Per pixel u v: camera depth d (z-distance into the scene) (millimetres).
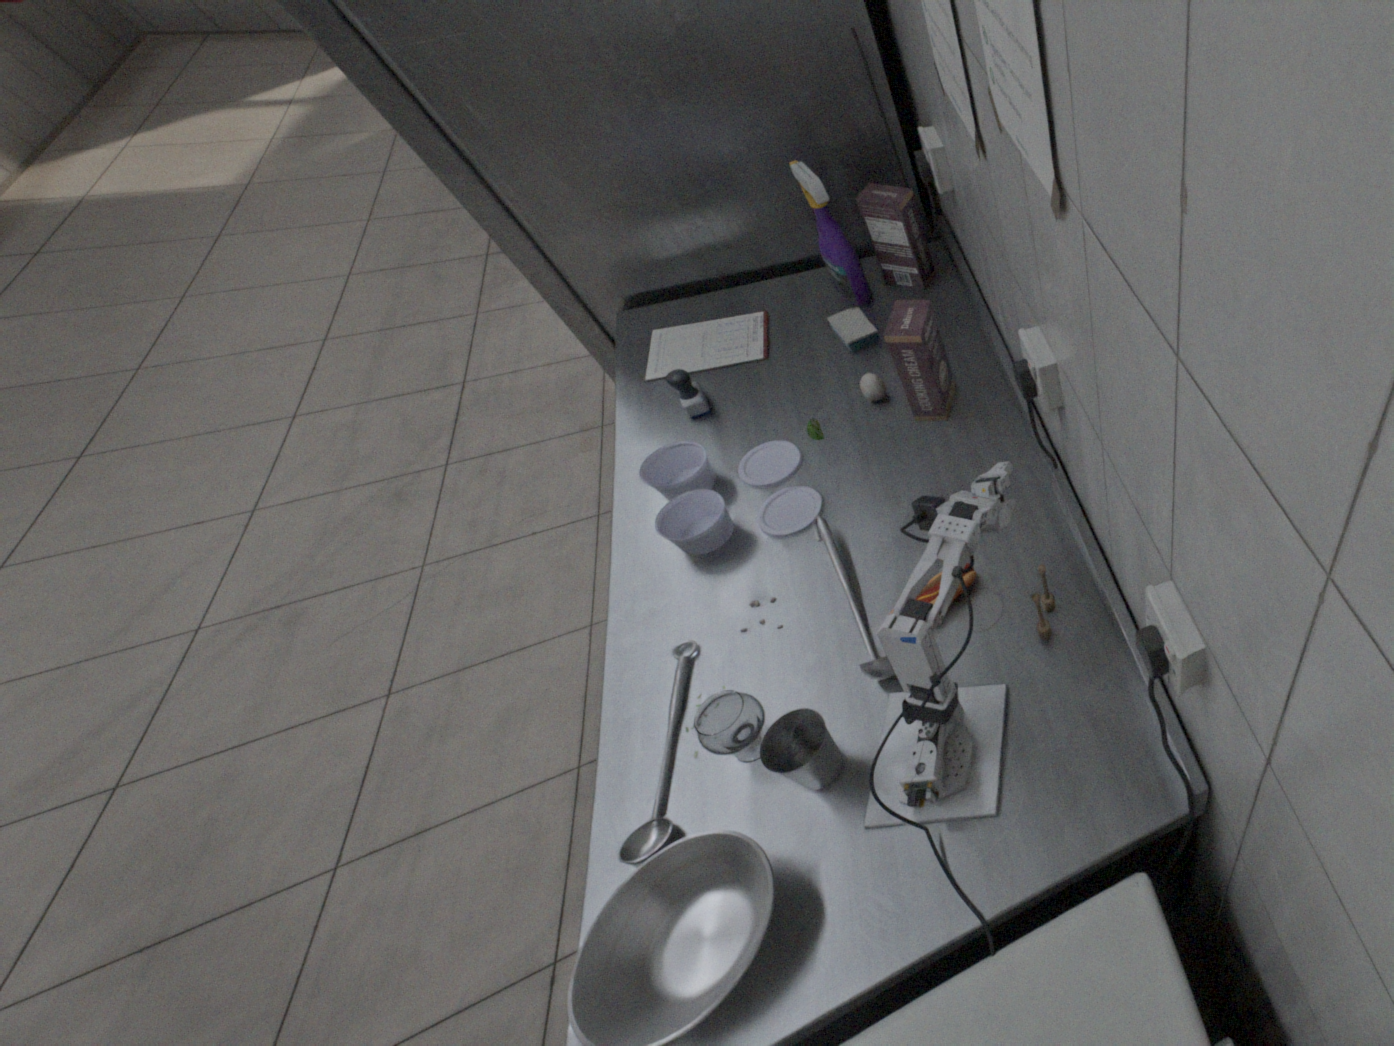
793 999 816
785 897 873
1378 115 258
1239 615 581
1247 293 392
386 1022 1562
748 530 1201
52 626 2121
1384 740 410
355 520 2308
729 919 860
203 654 2056
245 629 2096
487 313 2914
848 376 1432
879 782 939
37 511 2346
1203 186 402
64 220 3207
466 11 1212
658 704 1021
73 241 3127
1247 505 489
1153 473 692
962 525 873
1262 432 429
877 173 1596
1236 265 394
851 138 1528
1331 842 549
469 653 2030
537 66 1279
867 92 1484
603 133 1368
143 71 3970
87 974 1652
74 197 3304
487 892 1683
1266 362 396
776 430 1341
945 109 1189
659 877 847
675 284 1588
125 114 3717
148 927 1692
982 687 1014
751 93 1410
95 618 2131
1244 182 359
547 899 1667
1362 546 362
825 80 1442
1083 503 1152
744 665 1053
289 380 2678
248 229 3213
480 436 2516
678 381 1312
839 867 890
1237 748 722
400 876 1713
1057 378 1001
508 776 1829
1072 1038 793
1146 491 740
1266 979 954
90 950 1676
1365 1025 616
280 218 3268
